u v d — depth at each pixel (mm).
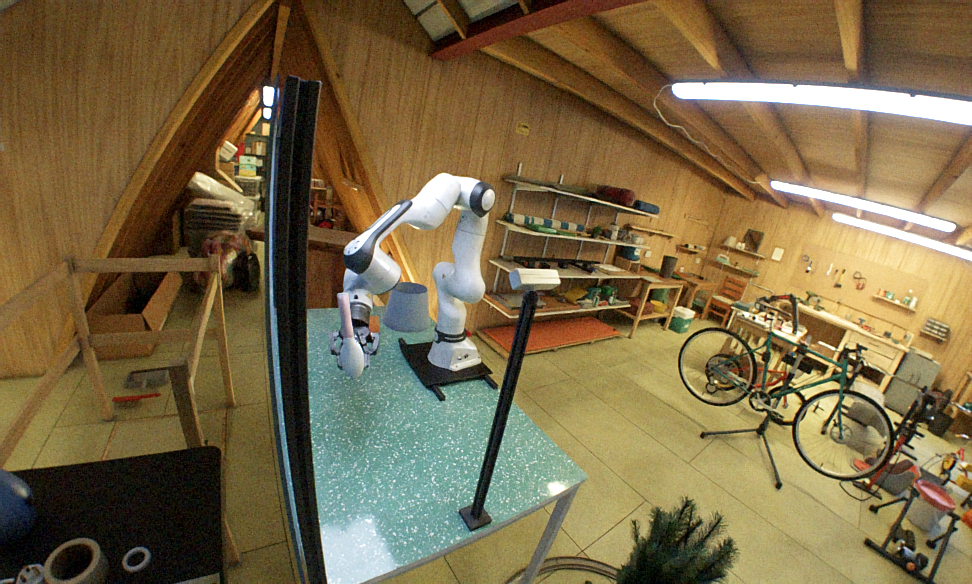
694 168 4922
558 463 980
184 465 706
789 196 4816
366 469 817
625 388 3075
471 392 1241
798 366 2424
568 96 3067
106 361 1788
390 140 2330
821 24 1010
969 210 2019
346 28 1873
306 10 1735
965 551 1420
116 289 2157
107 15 1145
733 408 3052
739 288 5818
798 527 1702
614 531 1605
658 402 2936
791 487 2053
